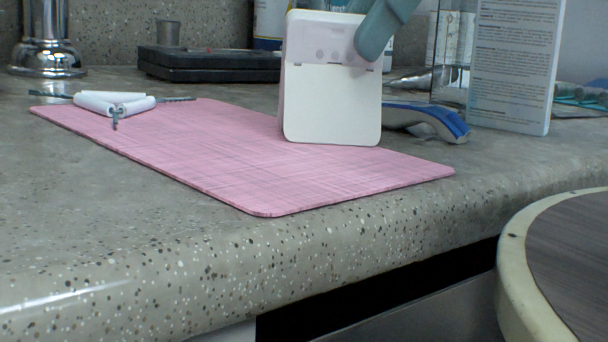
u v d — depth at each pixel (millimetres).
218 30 1001
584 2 1203
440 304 454
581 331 271
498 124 677
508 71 664
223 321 305
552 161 543
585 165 564
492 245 549
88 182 368
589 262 353
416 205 402
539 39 644
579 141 651
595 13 1189
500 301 328
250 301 313
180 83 799
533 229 401
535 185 500
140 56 850
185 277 285
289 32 498
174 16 944
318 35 502
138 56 856
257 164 431
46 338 244
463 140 579
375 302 422
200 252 294
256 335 370
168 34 810
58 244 278
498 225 467
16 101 586
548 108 660
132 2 896
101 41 876
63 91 662
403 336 429
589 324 279
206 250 297
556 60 661
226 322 307
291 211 345
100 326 259
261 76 860
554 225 413
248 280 310
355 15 515
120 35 893
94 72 825
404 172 447
